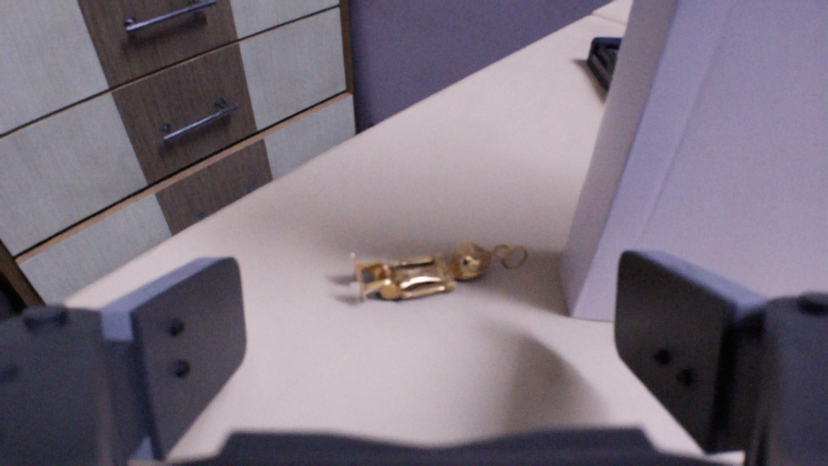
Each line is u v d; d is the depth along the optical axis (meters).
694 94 0.082
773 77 0.077
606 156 0.102
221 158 0.829
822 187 0.089
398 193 0.161
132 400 0.064
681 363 0.073
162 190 0.773
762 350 0.053
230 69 0.780
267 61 0.823
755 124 0.083
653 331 0.083
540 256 0.141
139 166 0.743
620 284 0.098
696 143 0.088
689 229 0.101
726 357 0.063
